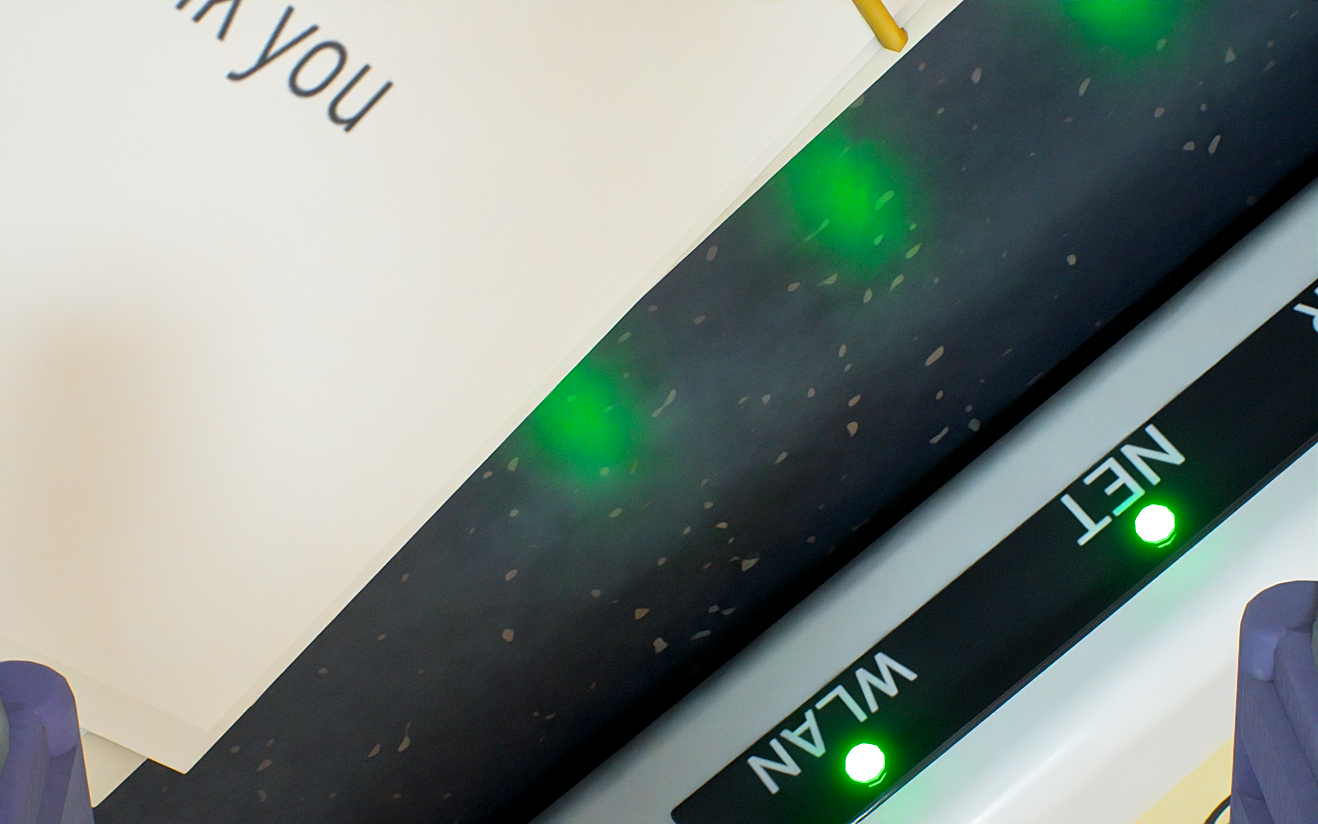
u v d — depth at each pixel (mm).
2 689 104
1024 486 277
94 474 220
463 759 279
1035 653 269
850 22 232
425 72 213
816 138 253
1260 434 271
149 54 200
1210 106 278
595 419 260
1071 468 277
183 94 203
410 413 233
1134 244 285
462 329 231
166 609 232
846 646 276
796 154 253
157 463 222
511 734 280
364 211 218
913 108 257
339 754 269
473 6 212
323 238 218
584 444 261
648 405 263
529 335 235
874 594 277
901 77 254
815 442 278
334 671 262
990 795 266
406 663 267
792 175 255
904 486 289
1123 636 267
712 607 285
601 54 221
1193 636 266
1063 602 270
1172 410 275
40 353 210
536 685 278
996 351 284
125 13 196
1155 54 270
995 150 266
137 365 216
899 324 274
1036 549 274
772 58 230
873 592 277
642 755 278
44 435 215
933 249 270
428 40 212
